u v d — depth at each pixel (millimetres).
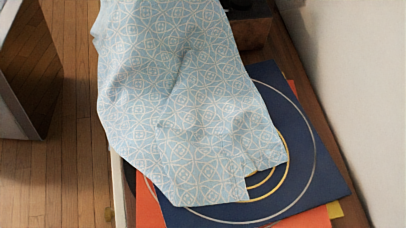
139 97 715
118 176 673
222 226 592
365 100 613
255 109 709
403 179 541
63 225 1273
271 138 676
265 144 672
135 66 699
